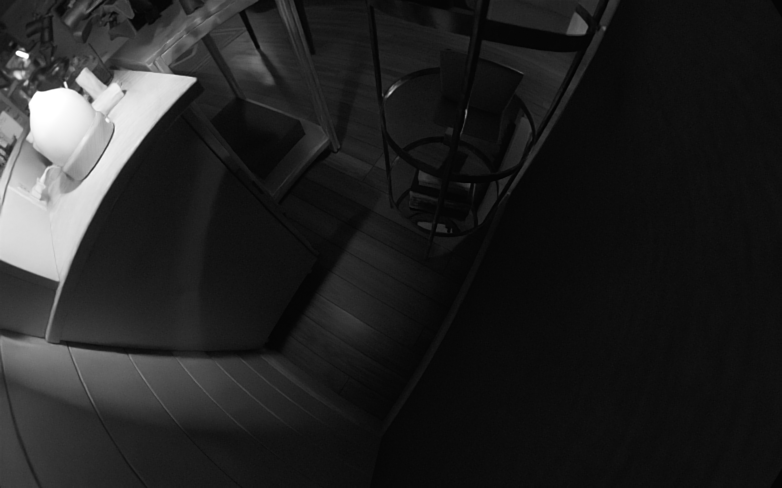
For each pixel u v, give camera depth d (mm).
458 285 1048
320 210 1204
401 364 960
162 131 278
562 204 341
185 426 299
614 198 190
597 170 250
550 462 105
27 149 237
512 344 287
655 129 136
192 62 2002
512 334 305
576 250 237
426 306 1029
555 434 120
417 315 1020
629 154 178
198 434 305
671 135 112
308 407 700
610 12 1297
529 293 322
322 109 1018
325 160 1301
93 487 75
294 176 1119
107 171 240
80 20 157
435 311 1020
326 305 1056
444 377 517
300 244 859
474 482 160
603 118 268
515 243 548
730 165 52
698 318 60
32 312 137
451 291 1042
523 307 318
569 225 284
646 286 110
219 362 607
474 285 829
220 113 1186
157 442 220
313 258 997
